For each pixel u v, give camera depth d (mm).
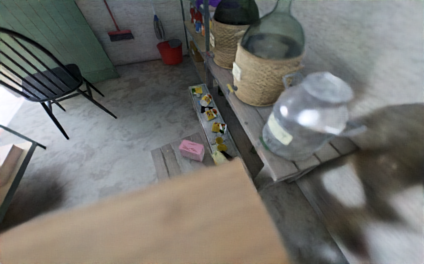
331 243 935
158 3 1834
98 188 1136
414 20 432
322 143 510
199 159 764
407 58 463
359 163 680
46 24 1402
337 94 422
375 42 524
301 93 472
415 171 512
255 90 717
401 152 534
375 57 534
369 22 525
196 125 1522
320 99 415
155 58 2336
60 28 1457
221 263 231
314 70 773
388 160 575
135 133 1457
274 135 584
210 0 1104
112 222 264
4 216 1020
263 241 248
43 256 236
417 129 482
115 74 1973
